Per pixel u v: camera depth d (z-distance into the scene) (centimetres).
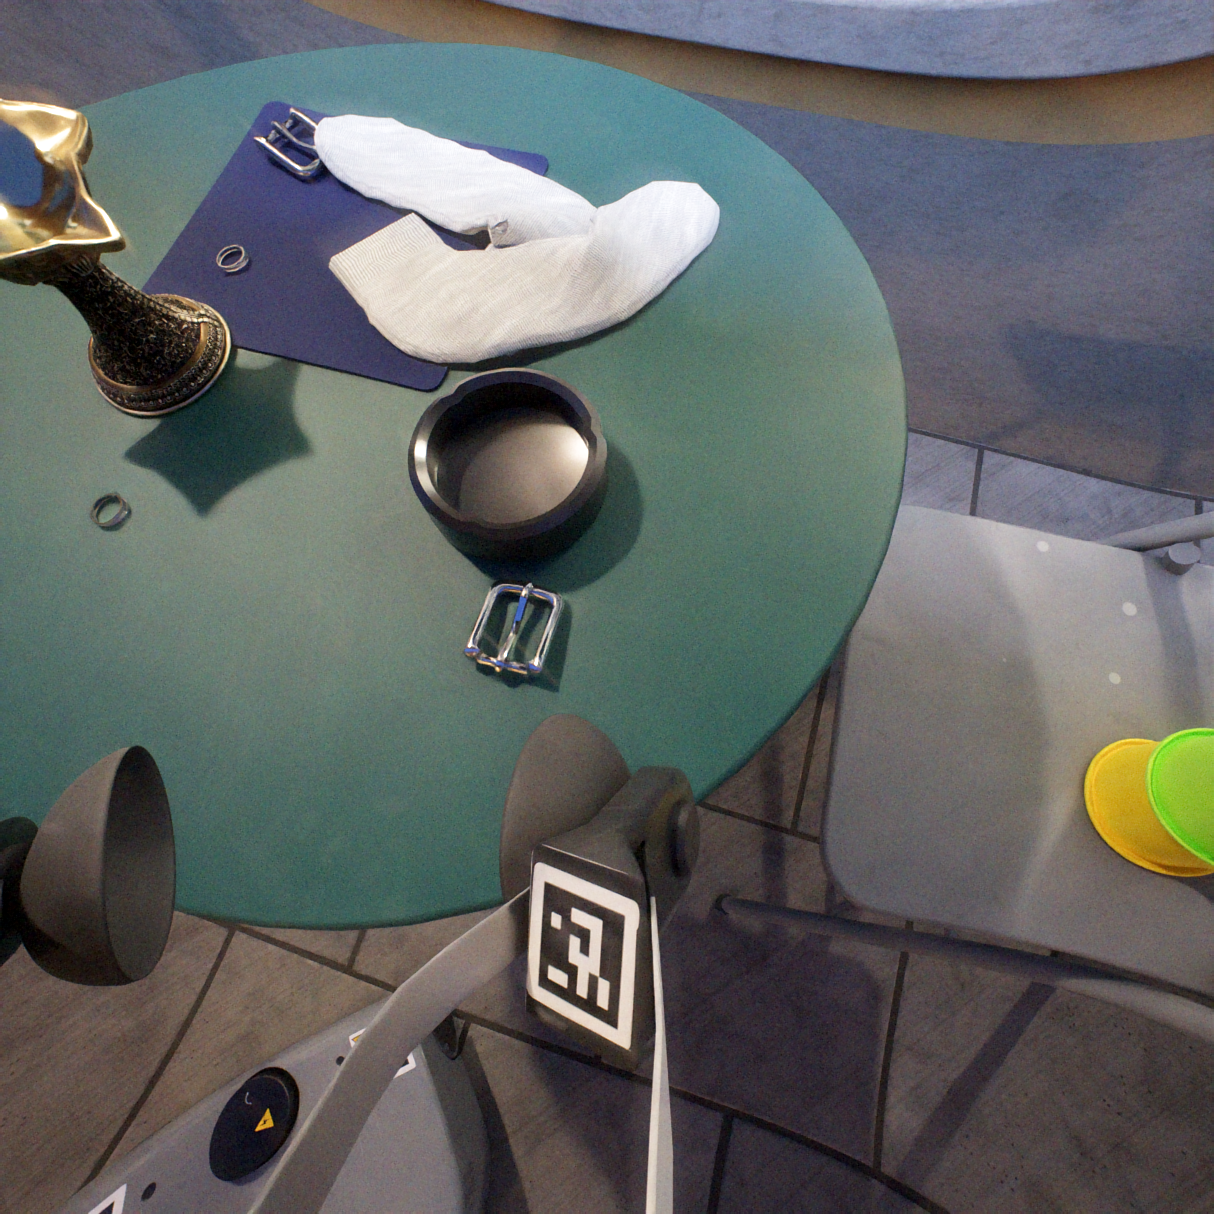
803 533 36.4
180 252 44.6
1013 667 60.5
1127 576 63.2
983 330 100.1
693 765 32.3
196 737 33.4
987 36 67.6
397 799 32.1
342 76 50.7
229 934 96.5
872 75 75.2
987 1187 84.8
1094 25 66.5
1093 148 76.5
